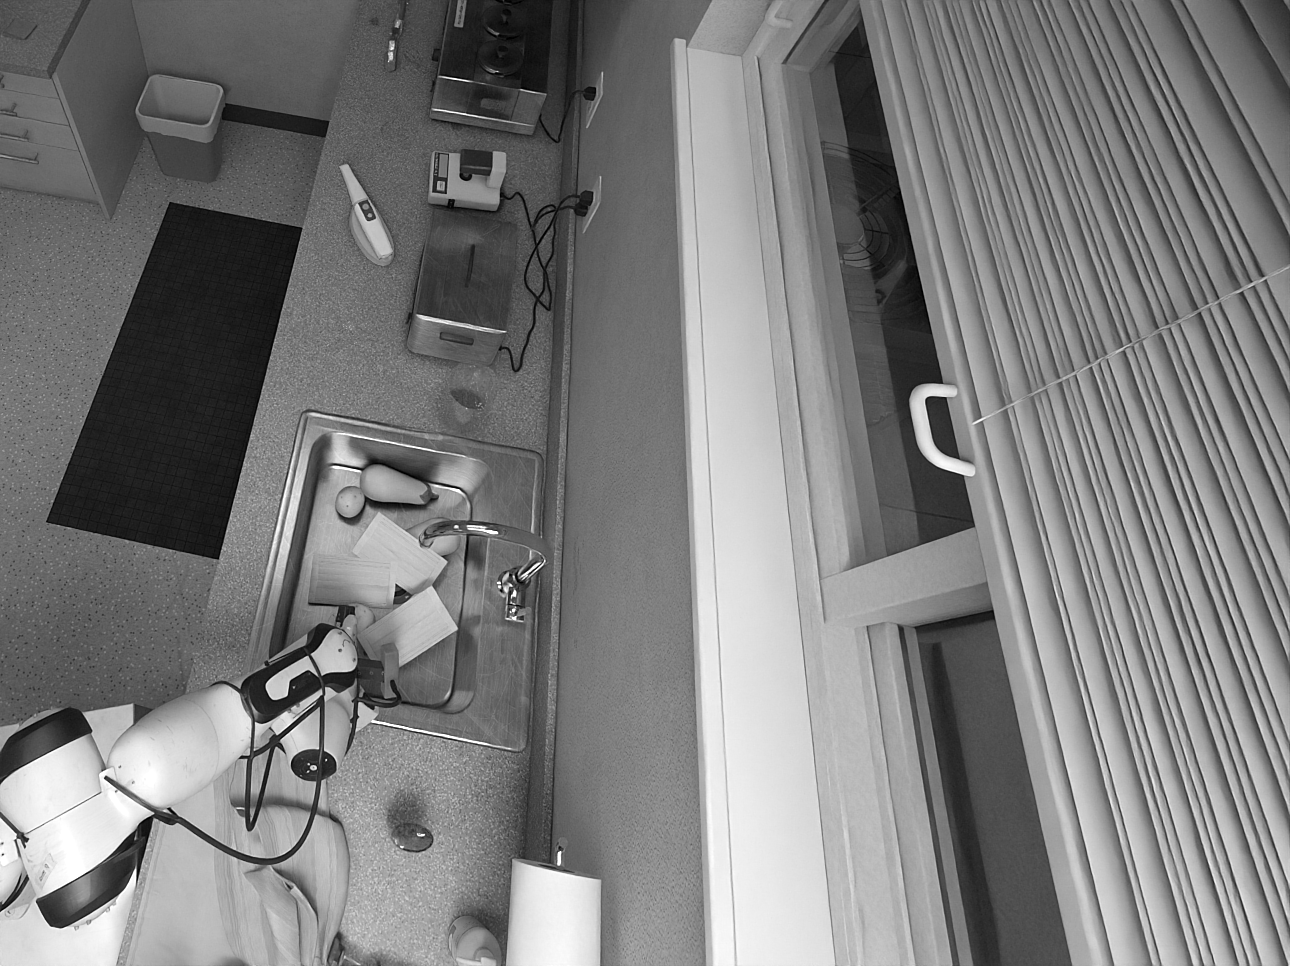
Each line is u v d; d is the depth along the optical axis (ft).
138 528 7.860
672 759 2.873
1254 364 1.078
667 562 3.228
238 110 10.411
